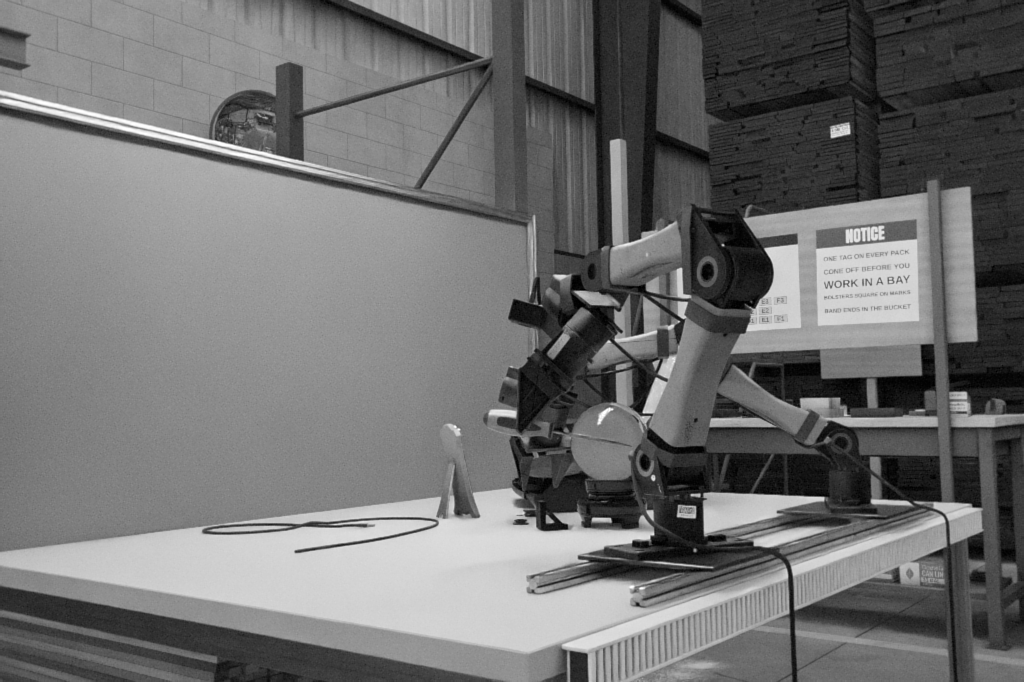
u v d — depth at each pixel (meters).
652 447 1.277
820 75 6.863
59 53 5.773
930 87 6.190
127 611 1.290
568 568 1.208
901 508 1.758
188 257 1.925
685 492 1.279
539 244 9.439
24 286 1.676
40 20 5.696
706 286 1.199
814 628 4.335
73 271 1.743
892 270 4.204
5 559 1.537
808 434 1.767
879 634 4.209
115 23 6.063
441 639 0.947
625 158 5.037
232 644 1.169
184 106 6.413
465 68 3.316
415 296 2.415
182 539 1.726
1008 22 5.922
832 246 4.361
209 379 1.947
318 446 2.153
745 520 1.841
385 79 7.894
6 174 1.663
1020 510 4.417
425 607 1.092
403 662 0.989
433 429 2.440
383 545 1.594
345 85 7.546
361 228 2.287
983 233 5.998
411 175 8.074
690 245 1.220
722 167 7.305
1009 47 5.921
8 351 1.650
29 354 1.676
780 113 7.046
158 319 1.867
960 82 6.108
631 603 1.078
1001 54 5.942
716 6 7.353
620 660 0.948
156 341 1.861
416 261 2.425
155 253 1.870
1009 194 5.964
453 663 0.936
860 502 1.744
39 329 1.691
